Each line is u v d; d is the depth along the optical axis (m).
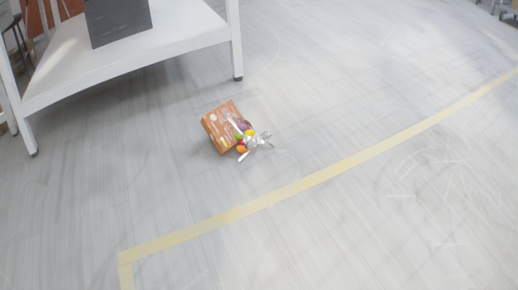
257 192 0.912
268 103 1.243
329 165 0.970
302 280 0.701
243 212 0.862
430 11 2.152
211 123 1.029
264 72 1.431
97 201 0.919
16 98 0.951
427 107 1.163
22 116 1.000
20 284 0.667
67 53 1.289
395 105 1.183
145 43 1.200
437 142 1.004
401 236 0.753
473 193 0.812
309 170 0.961
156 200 0.913
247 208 0.872
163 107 1.282
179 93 1.354
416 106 1.172
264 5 2.193
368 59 1.483
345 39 1.671
